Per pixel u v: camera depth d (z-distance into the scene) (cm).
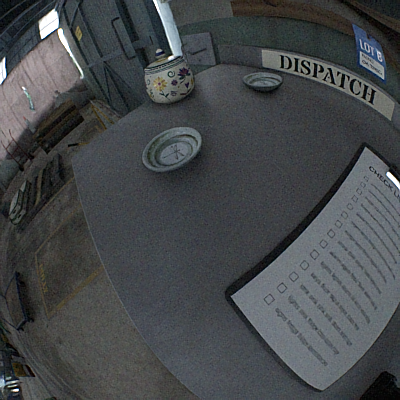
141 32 65.1
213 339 12.1
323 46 24.8
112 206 24.2
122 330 82.7
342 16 10.7
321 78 30.5
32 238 152.5
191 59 64.0
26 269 126.3
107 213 23.7
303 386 5.4
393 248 9.9
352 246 12.7
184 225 19.7
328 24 17.0
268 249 15.8
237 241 17.2
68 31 171.3
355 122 22.4
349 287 10.6
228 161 23.7
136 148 31.3
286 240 15.5
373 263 10.6
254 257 15.8
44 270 121.1
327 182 18.0
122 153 31.7
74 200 166.7
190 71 34.8
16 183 289.6
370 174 16.0
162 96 35.6
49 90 305.1
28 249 143.7
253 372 9.1
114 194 25.6
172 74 32.2
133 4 47.2
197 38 52.1
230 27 40.0
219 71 46.8
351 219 14.2
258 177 21.0
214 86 40.0
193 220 19.8
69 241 134.7
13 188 282.5
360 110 23.9
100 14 67.9
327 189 17.5
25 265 130.1
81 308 94.7
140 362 68.0
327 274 12.3
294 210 17.3
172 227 19.9
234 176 22.0
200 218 19.7
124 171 28.2
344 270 11.8
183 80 33.9
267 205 18.6
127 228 21.3
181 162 22.4
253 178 21.1
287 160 21.4
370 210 13.7
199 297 14.8
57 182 184.4
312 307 11.1
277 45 34.9
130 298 15.9
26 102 265.6
